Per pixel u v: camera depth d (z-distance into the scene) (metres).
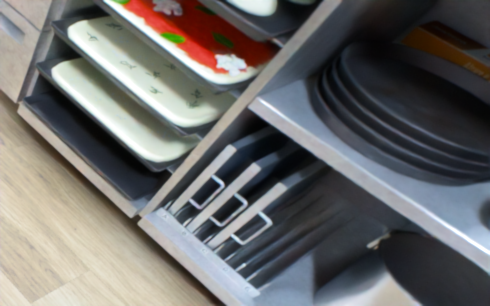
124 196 1.108
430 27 1.021
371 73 0.892
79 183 1.388
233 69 0.888
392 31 1.078
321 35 0.796
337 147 0.814
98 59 1.011
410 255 1.032
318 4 0.944
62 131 1.202
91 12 1.136
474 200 0.812
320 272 1.145
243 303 1.020
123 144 1.040
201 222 1.057
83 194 1.364
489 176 0.812
